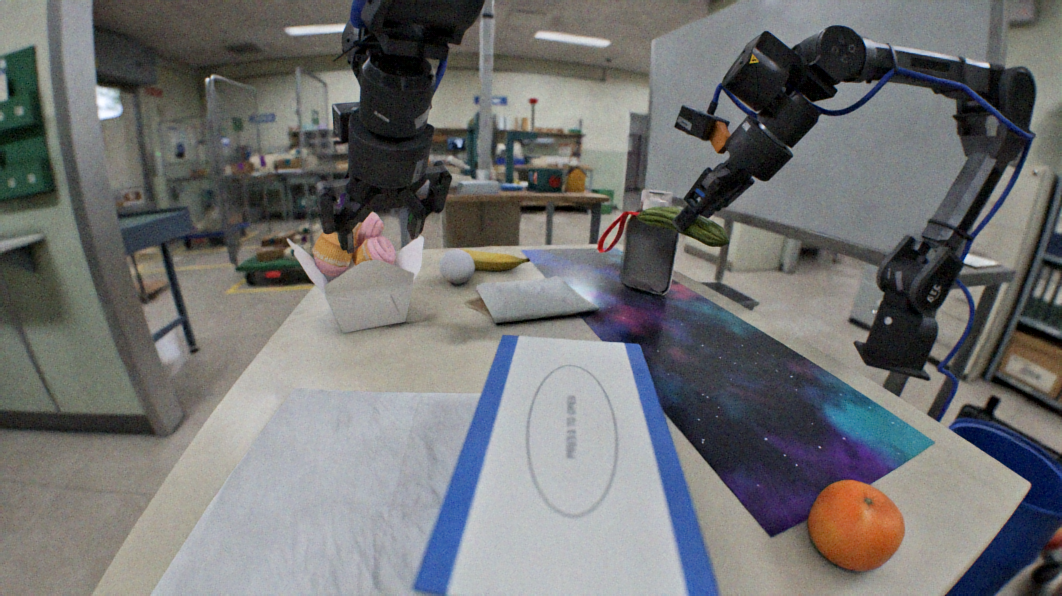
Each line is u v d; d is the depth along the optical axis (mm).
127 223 1156
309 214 2613
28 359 866
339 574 181
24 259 740
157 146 4099
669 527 142
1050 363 1120
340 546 198
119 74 2884
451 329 504
